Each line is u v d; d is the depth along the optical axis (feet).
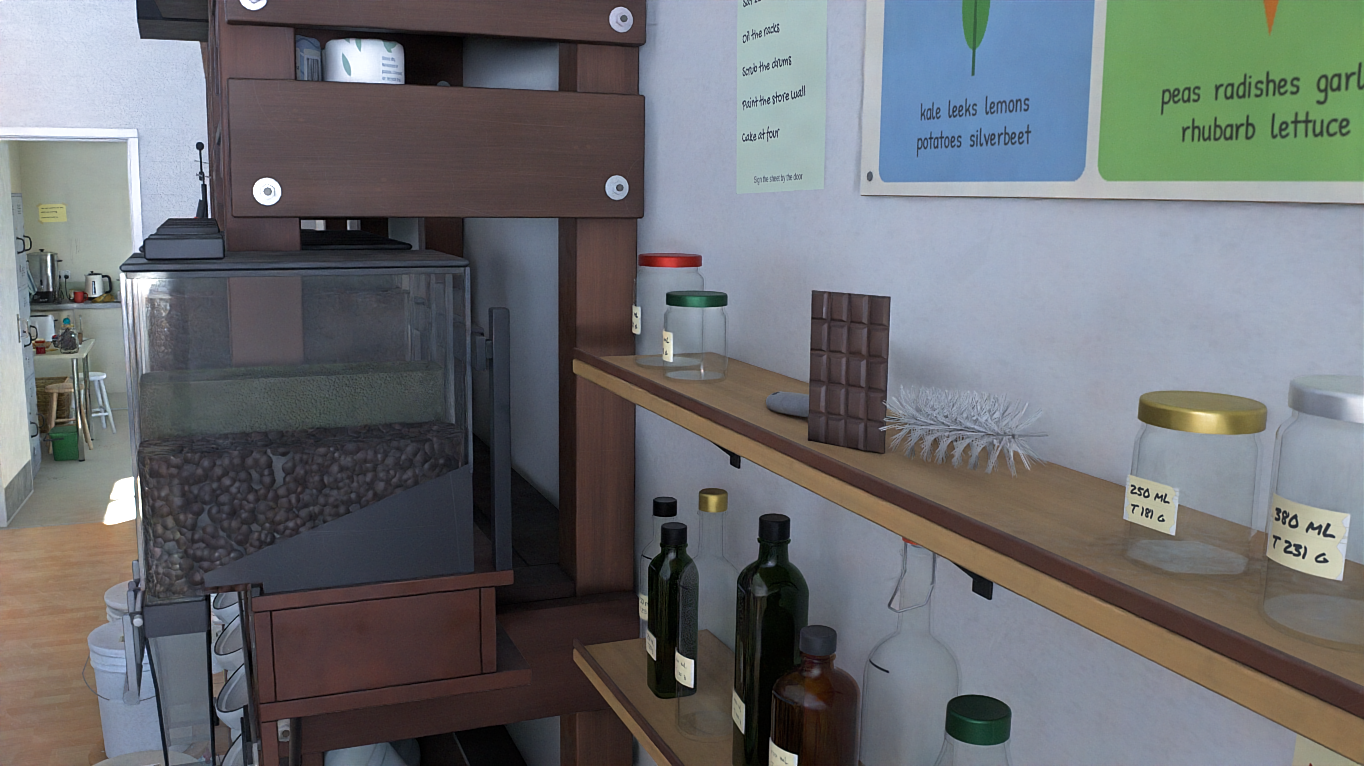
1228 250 2.317
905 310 3.422
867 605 3.706
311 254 4.310
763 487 4.367
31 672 14.240
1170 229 2.458
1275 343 2.223
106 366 30.856
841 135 3.709
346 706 4.192
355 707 4.206
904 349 3.438
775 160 4.128
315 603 4.090
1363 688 1.422
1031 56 2.792
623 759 5.701
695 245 4.851
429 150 4.761
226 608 7.801
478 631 4.341
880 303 2.827
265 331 4.738
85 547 19.290
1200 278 2.389
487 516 6.515
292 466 4.012
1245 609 1.817
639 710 4.111
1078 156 2.661
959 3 3.044
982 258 3.069
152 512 3.876
